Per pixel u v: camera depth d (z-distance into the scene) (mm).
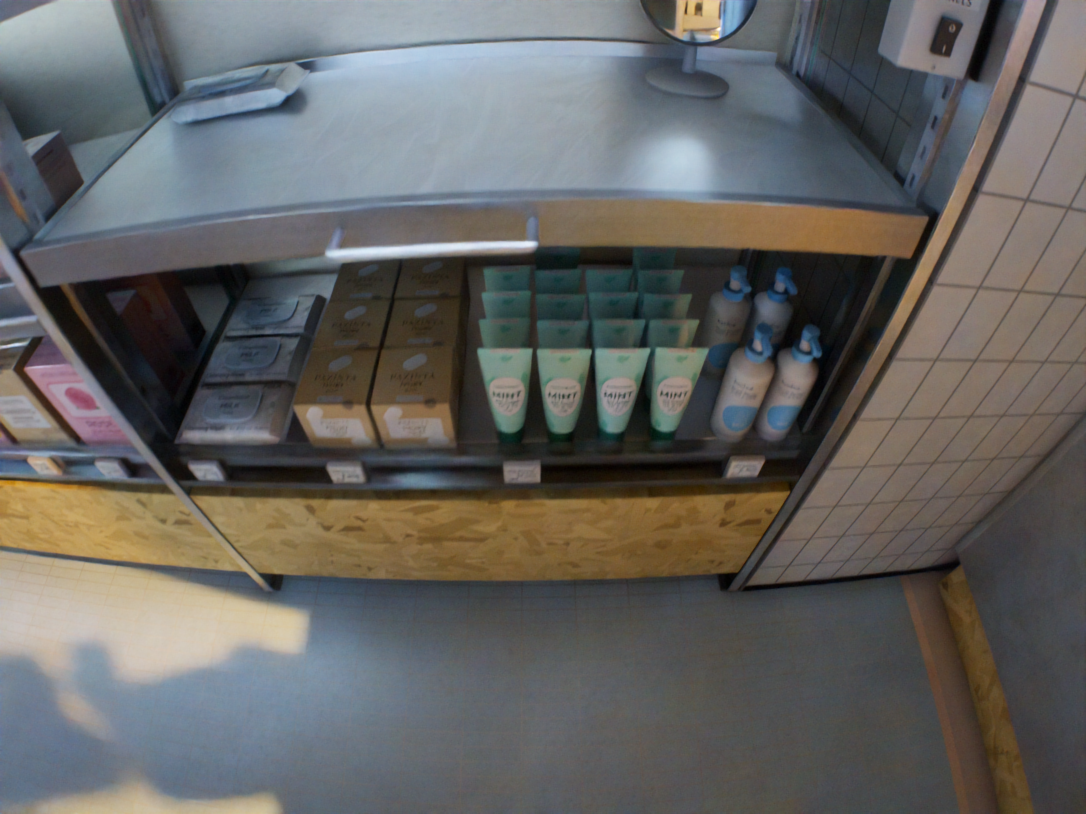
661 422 699
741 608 1022
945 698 864
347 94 632
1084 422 636
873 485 759
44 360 625
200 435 727
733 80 641
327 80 676
